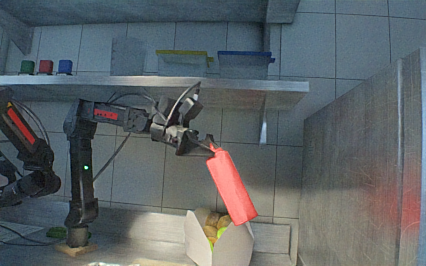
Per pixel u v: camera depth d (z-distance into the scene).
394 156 0.340
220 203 0.954
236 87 0.695
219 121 0.978
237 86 0.695
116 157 1.015
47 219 1.011
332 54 0.948
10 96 0.606
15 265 0.643
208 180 0.966
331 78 0.941
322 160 0.662
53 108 1.065
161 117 0.673
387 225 0.344
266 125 0.952
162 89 0.752
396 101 0.341
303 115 0.943
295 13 0.902
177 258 0.804
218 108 0.982
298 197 0.923
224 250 0.694
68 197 1.026
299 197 0.923
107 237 0.948
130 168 1.005
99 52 1.059
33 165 0.754
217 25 1.008
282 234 0.903
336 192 0.549
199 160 0.976
